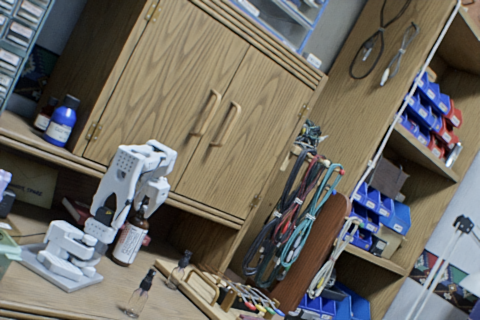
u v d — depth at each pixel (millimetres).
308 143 1560
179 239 1687
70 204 1284
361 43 1752
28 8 960
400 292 2181
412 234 2152
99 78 1123
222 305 1282
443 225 2116
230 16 1199
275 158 1487
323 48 1799
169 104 1215
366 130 1680
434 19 1593
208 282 1282
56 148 1106
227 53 1241
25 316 849
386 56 1681
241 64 1279
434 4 1601
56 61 1303
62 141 1123
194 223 1658
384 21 1709
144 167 1023
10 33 1081
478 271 1866
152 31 1107
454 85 2143
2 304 815
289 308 1680
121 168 1003
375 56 1707
